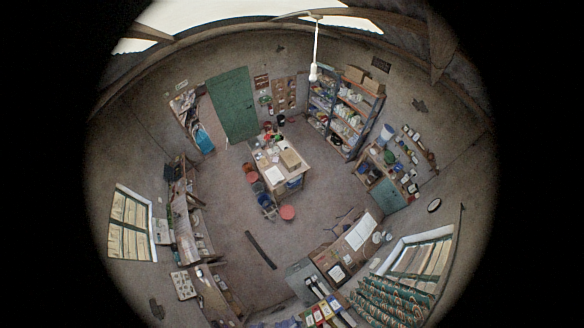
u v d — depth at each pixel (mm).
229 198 2621
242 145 3425
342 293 964
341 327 387
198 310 702
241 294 1508
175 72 1182
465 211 301
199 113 4639
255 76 2363
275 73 2562
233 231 2241
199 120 4306
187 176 2659
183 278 893
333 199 2628
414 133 1439
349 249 1444
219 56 1538
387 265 934
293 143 3438
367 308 457
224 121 2723
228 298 1254
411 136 1477
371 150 2209
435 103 840
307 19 681
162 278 605
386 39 527
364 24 426
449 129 763
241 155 3241
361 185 2781
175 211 1518
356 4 192
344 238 1541
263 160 1927
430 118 1030
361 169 2693
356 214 2422
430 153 1168
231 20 532
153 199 1219
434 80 369
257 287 1638
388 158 2122
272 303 1454
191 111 4402
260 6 338
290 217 2173
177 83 1361
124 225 486
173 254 1046
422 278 382
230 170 3003
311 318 531
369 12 194
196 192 2441
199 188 2711
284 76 2755
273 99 2938
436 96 773
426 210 958
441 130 908
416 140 1377
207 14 257
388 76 1369
